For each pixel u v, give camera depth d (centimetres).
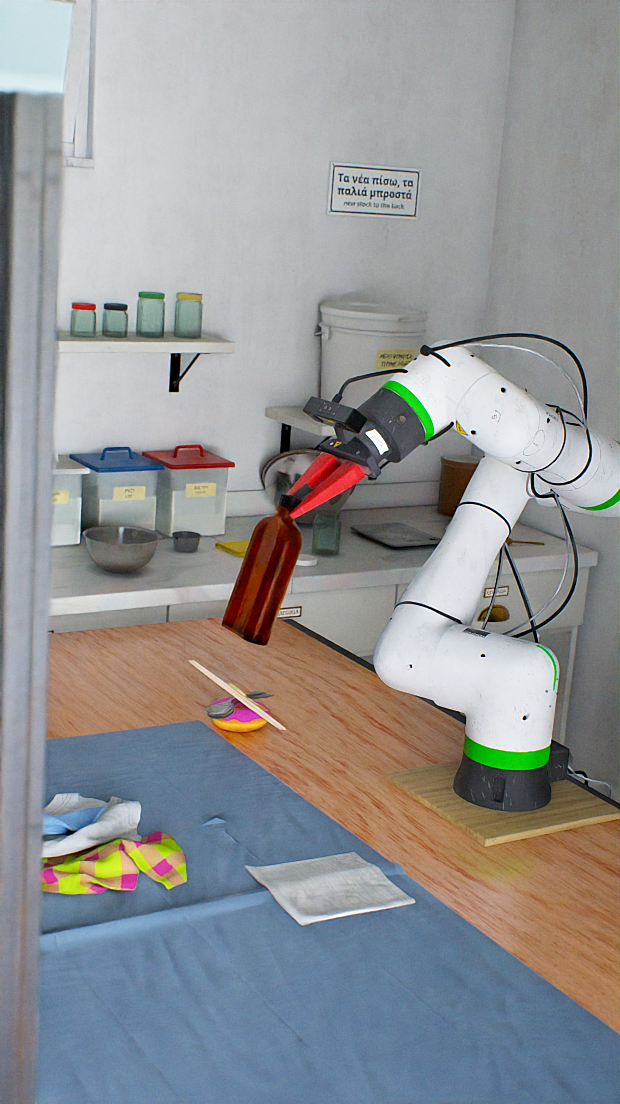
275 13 379.6
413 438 214.6
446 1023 173.0
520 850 220.2
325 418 211.8
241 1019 170.8
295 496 214.8
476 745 232.0
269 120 386.1
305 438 415.8
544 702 228.7
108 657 292.9
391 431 212.5
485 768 231.3
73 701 267.7
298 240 399.2
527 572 389.1
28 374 89.3
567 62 399.0
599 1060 167.8
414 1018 173.6
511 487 252.7
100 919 191.1
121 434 386.8
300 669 294.0
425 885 207.0
